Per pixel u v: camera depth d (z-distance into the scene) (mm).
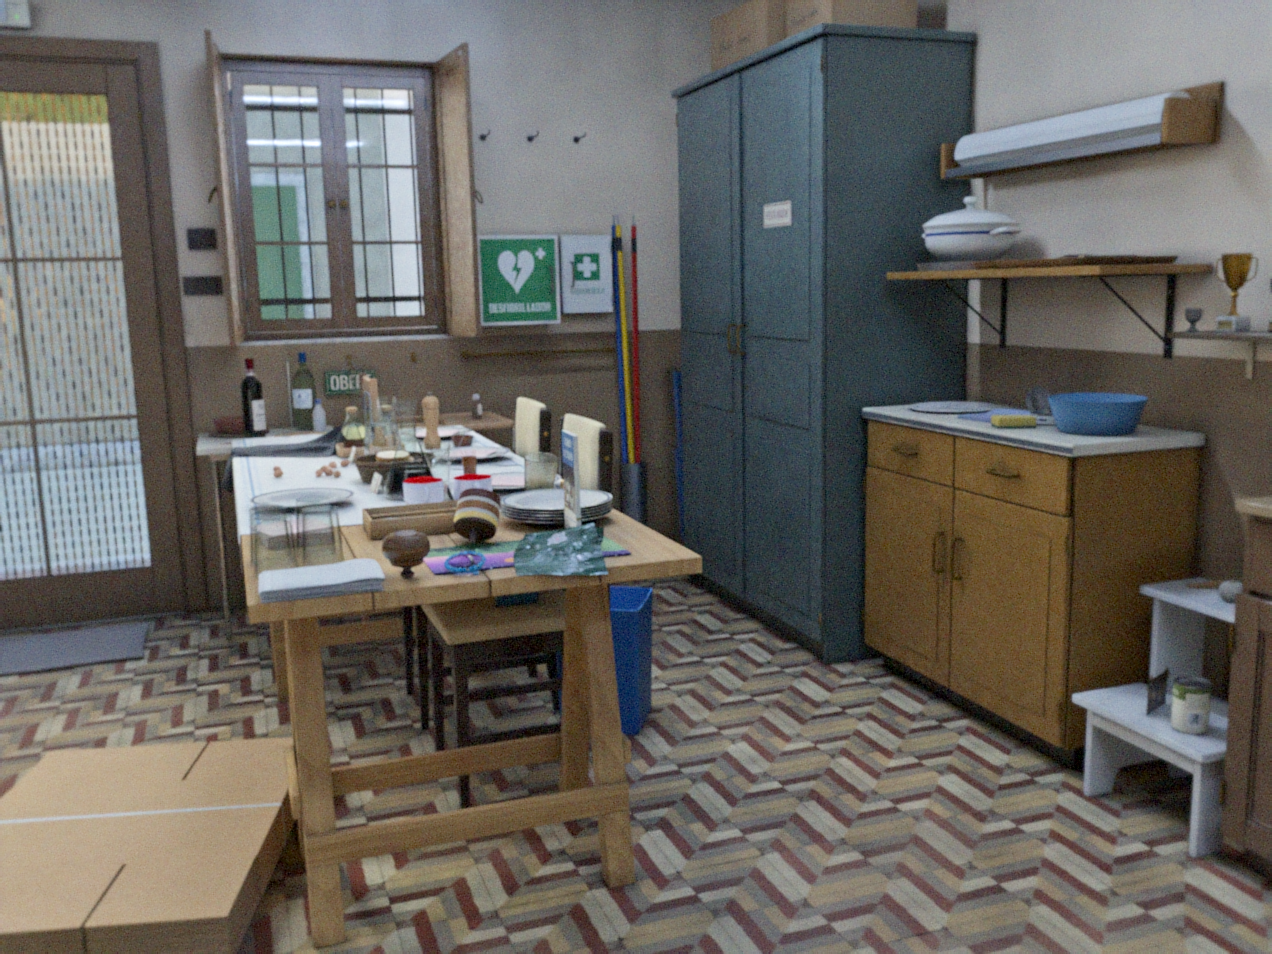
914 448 3409
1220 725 2578
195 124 4359
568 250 4789
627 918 2310
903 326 3715
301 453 3598
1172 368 2988
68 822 2557
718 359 4380
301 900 2406
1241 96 2725
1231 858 2492
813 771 2984
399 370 4756
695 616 4403
